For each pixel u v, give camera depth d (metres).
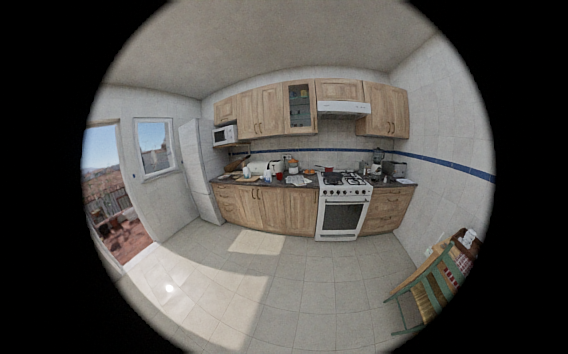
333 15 0.311
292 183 1.143
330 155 1.503
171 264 0.631
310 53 0.901
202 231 1.379
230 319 0.331
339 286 0.645
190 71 0.773
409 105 0.735
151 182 0.885
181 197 1.436
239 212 1.435
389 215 0.974
